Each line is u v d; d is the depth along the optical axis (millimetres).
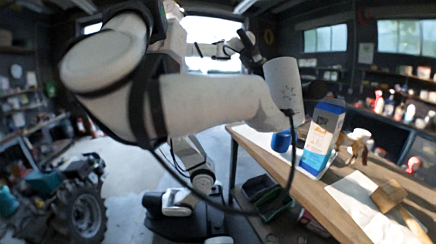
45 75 1212
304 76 2493
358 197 218
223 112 128
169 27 305
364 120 1499
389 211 130
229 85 127
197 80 112
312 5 1793
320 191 280
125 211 852
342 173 325
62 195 373
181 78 109
